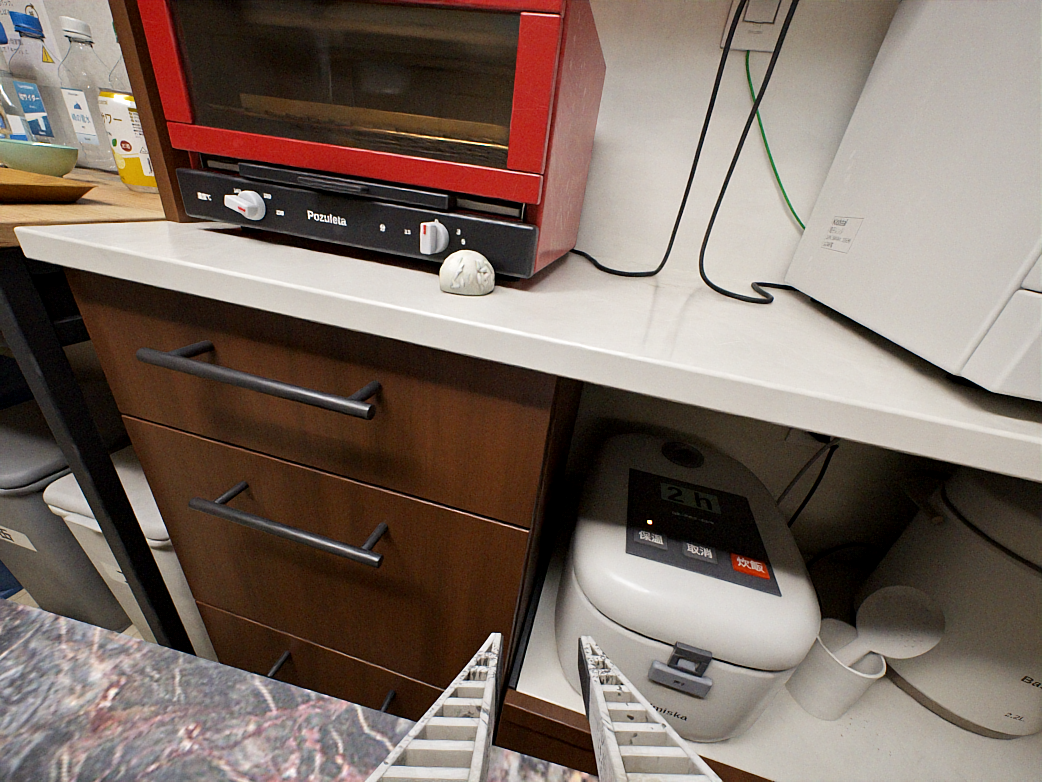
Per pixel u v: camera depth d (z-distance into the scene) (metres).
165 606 0.557
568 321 0.289
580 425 0.772
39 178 0.463
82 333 0.404
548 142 0.308
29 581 0.812
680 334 0.298
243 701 0.204
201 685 0.208
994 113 0.264
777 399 0.234
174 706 0.199
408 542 0.398
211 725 0.194
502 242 0.332
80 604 0.802
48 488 0.624
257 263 0.318
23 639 0.216
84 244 0.309
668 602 0.373
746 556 0.424
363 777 0.185
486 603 0.410
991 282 0.238
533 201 0.315
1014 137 0.245
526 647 0.571
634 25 0.508
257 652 0.583
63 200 0.433
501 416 0.309
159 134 0.386
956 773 0.468
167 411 0.401
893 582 0.558
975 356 0.237
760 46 0.483
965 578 0.475
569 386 0.391
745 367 0.251
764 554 0.430
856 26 0.462
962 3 0.320
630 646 0.395
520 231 0.325
